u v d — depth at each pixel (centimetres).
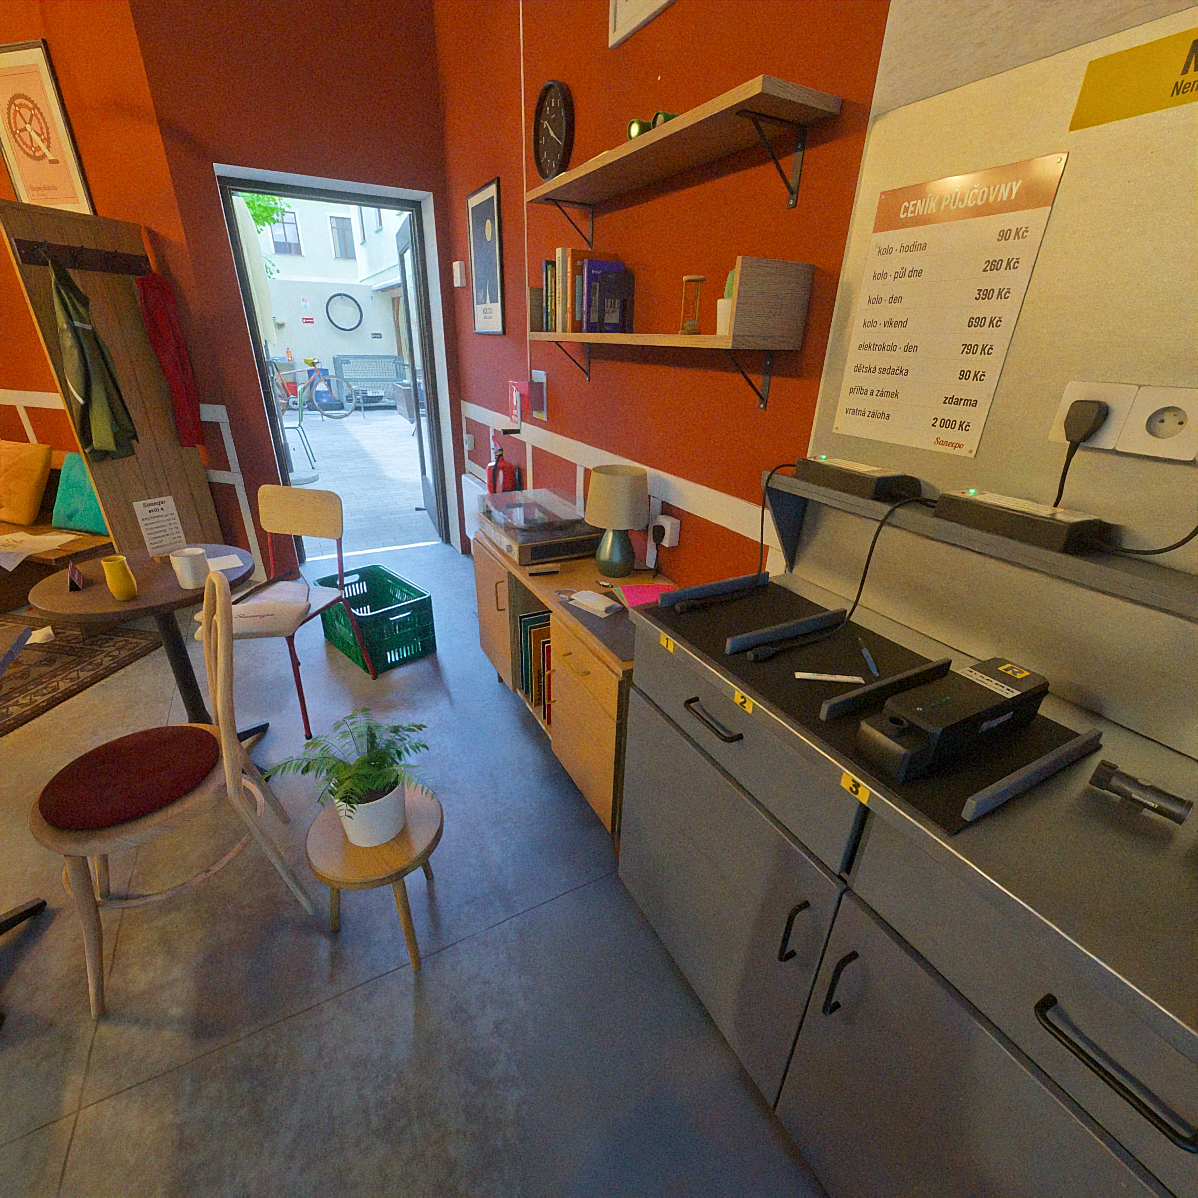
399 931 147.1
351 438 814.5
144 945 142.1
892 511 96.6
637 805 135.5
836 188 111.0
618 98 165.4
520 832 177.4
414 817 136.8
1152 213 72.6
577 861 168.1
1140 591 69.9
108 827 118.0
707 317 149.3
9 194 288.6
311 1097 114.9
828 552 127.1
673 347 163.9
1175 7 68.6
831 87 108.2
